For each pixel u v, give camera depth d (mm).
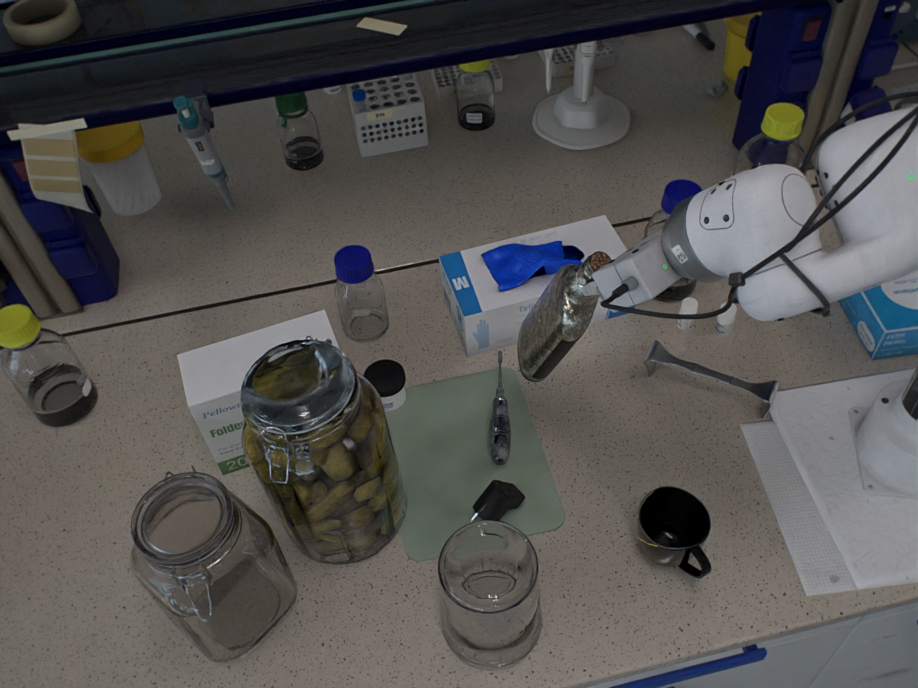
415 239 1374
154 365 1229
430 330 1244
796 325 1212
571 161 1483
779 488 1043
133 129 1370
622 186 1431
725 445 1088
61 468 1121
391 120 1479
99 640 965
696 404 1132
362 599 980
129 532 1053
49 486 1103
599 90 1527
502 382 1169
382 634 951
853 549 985
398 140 1513
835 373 1153
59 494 1095
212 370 1018
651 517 995
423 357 1211
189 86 988
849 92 1335
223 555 812
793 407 1119
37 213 1149
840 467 1057
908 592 950
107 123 983
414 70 1021
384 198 1445
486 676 915
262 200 1459
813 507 1023
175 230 1420
